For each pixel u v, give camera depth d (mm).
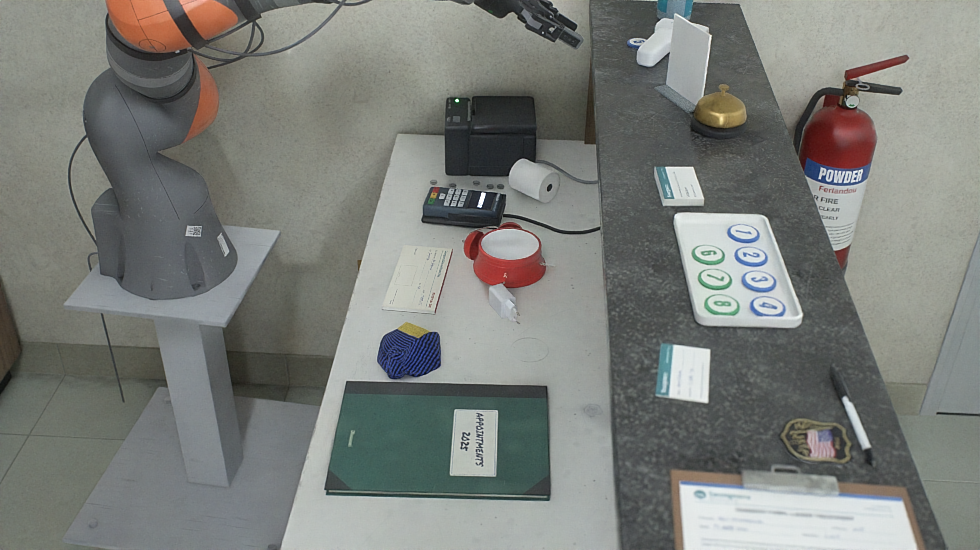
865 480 1024
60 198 2471
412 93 2264
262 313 2633
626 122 1651
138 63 1676
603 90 1746
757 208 1441
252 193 2432
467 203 1984
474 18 2159
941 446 2598
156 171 1952
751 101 1719
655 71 1812
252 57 2237
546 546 1357
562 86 2234
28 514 2378
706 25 1989
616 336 1204
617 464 1038
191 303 2040
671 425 1084
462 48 2198
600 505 1416
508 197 2079
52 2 2192
